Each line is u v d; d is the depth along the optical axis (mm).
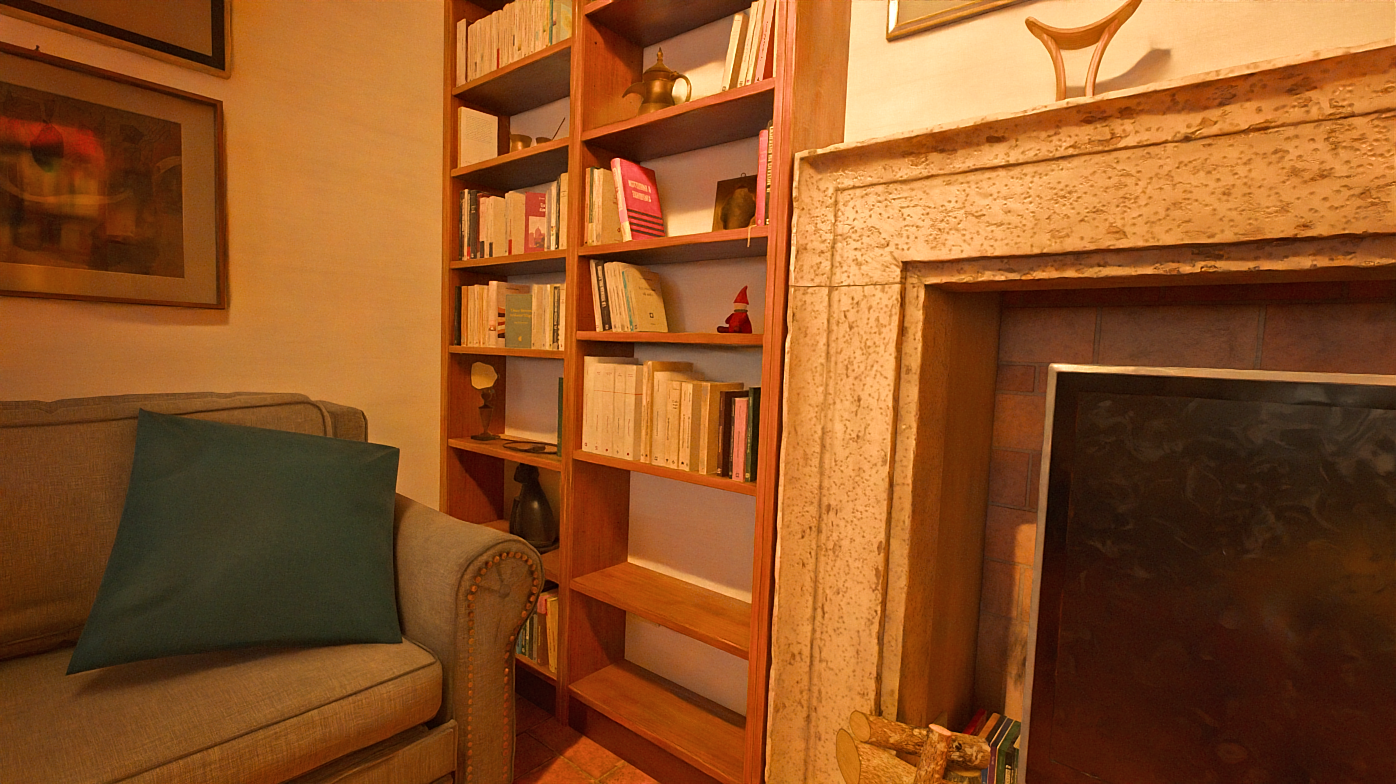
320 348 1707
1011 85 1110
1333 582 683
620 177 1470
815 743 1206
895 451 1113
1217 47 934
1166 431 770
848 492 1146
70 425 1095
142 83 1362
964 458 1320
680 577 1640
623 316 1476
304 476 1200
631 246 1429
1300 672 702
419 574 1231
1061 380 838
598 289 1532
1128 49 1002
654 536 1695
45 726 874
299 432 1362
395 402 1873
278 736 925
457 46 1885
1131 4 912
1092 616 826
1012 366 1434
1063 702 851
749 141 1463
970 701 1497
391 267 1834
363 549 1200
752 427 1261
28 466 1038
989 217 981
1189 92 805
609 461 1496
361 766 1028
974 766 982
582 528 1626
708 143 1510
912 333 1087
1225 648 742
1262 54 903
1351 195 733
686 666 1636
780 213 1174
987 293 1357
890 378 1090
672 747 1396
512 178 1895
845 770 999
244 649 1051
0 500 1003
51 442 1068
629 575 1651
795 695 1222
